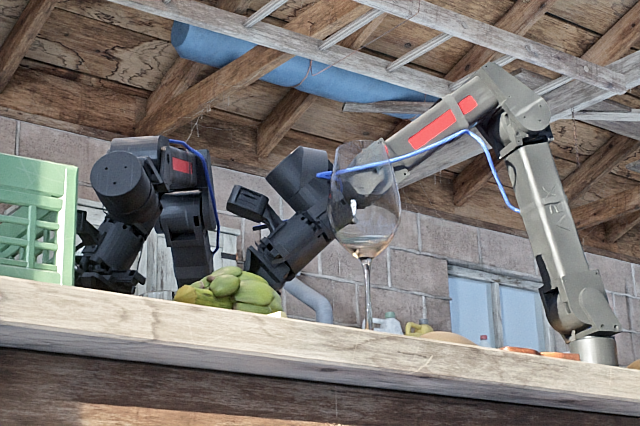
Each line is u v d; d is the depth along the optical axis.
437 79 4.002
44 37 4.459
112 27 4.503
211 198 1.657
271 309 1.282
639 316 6.412
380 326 5.078
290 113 5.017
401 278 5.368
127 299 0.985
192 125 4.996
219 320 1.037
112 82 4.753
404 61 3.792
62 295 0.948
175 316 1.010
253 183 4.977
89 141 4.528
